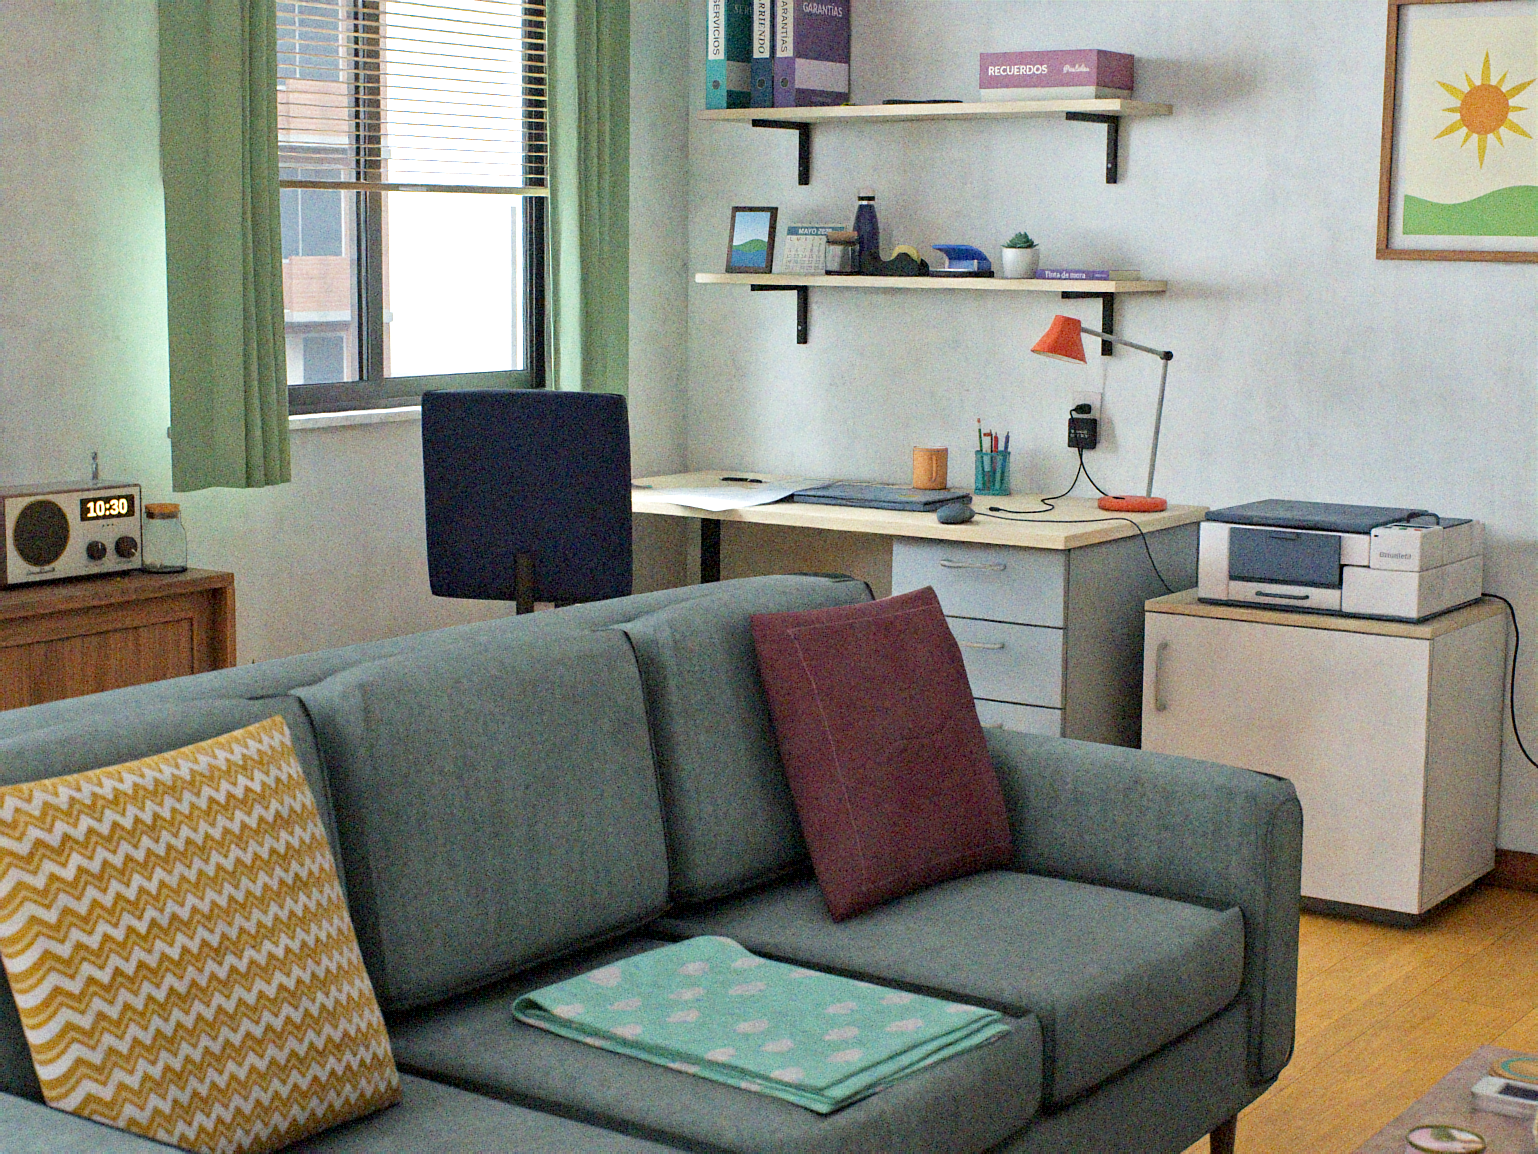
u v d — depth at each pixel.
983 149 5.662
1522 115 4.950
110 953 2.224
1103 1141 3.041
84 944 2.215
